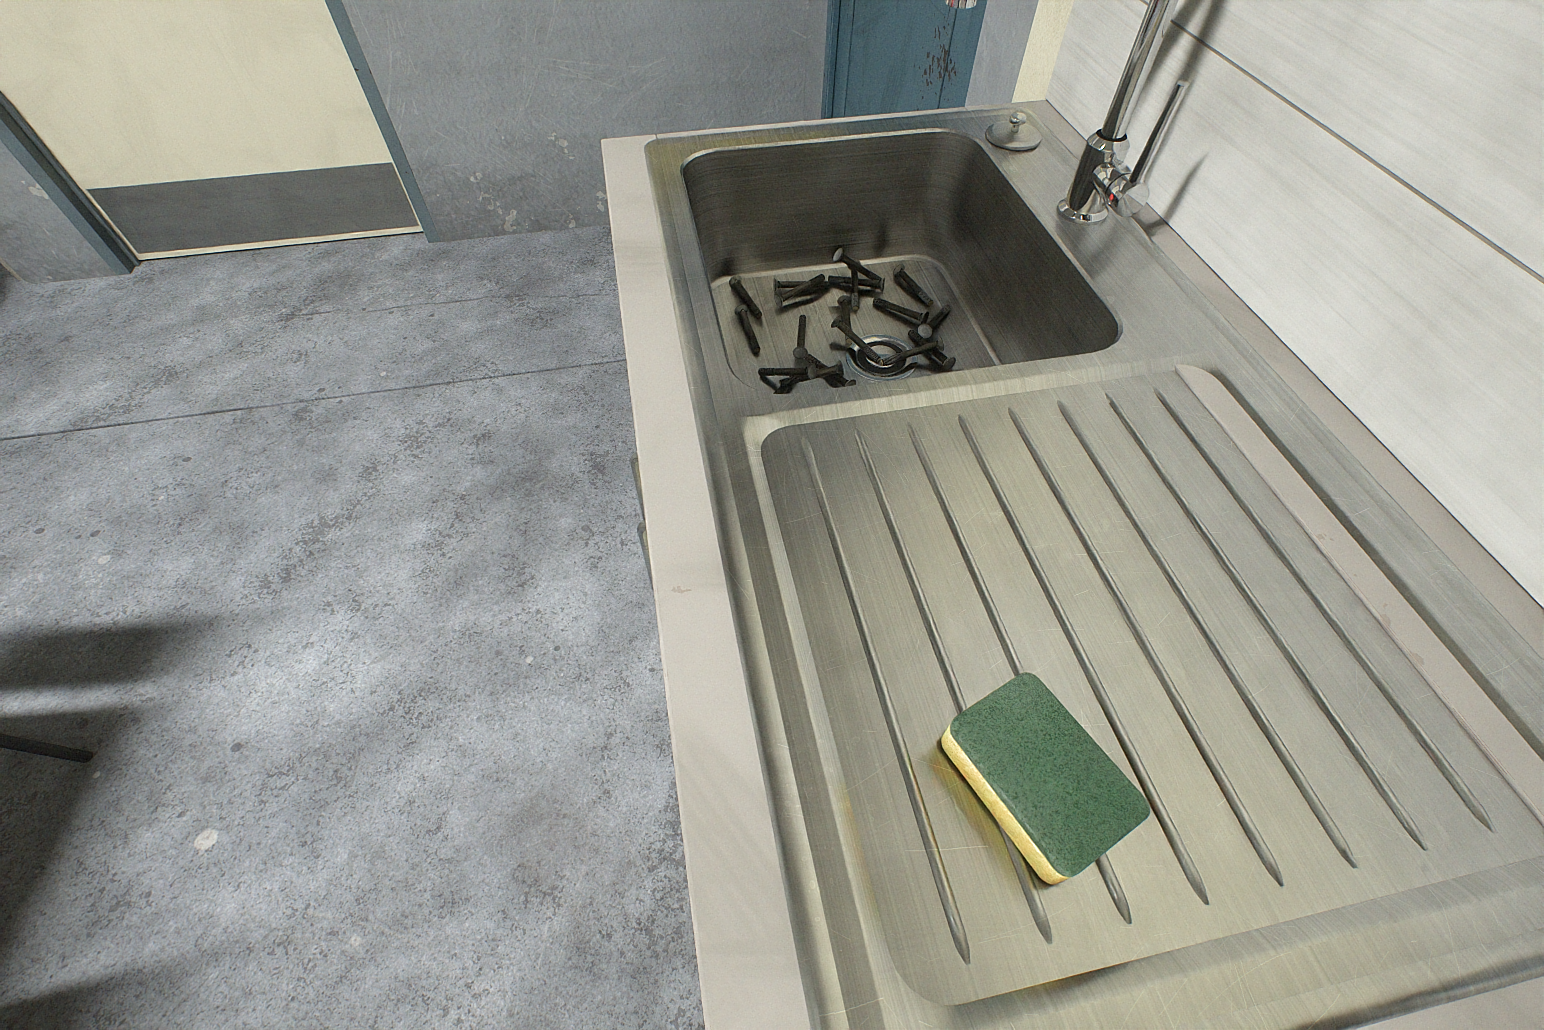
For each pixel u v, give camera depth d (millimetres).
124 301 2098
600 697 1366
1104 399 597
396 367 1931
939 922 364
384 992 1080
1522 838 390
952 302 943
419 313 2072
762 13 1961
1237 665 451
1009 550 503
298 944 1117
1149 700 437
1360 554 500
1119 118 674
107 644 1427
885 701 432
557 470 1712
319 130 2024
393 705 1354
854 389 593
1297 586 487
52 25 1729
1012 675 446
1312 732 425
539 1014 1065
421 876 1177
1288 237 615
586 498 1661
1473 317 486
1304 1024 332
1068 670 448
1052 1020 334
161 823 1224
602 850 1202
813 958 347
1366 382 567
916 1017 336
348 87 1955
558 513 1634
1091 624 468
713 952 353
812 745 412
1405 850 386
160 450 1743
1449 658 452
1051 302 753
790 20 1988
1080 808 366
